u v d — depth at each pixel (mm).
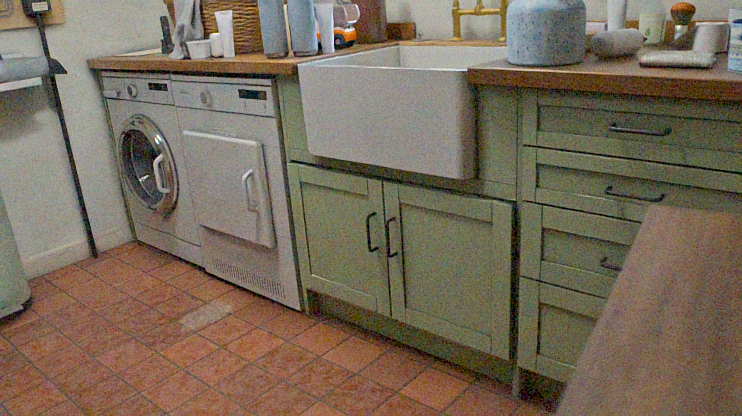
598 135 1277
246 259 2358
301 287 2208
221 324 2205
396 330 2006
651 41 1574
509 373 1739
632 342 353
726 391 304
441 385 1778
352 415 1680
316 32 2047
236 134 2141
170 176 2521
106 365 1995
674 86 1114
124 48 2842
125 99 2677
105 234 2940
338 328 2127
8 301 2327
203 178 2309
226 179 2203
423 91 1513
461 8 2062
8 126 2512
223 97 2117
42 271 2732
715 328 359
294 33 1876
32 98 2566
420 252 1733
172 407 1763
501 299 1584
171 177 2524
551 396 1663
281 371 1903
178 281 2571
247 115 2064
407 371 1856
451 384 1778
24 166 2593
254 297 2387
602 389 316
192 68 2143
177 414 1731
